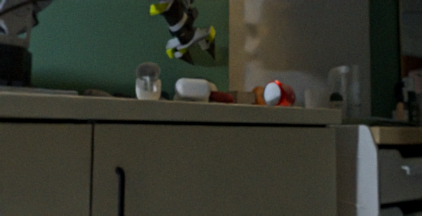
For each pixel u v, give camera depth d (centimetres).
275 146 75.8
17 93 52.1
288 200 76.7
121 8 101.0
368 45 155.0
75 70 94.1
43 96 53.7
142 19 103.8
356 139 88.0
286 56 132.1
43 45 90.8
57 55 92.2
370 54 154.5
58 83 92.0
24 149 53.1
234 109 69.9
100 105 57.6
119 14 100.6
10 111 51.5
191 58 108.1
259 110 72.8
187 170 65.6
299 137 79.2
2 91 54.0
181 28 95.5
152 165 62.5
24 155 53.1
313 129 81.4
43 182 54.1
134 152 61.1
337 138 93.8
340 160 92.6
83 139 57.2
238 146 71.3
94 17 97.3
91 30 96.7
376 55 154.2
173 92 107.3
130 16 102.2
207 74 113.2
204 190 67.1
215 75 114.6
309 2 139.3
